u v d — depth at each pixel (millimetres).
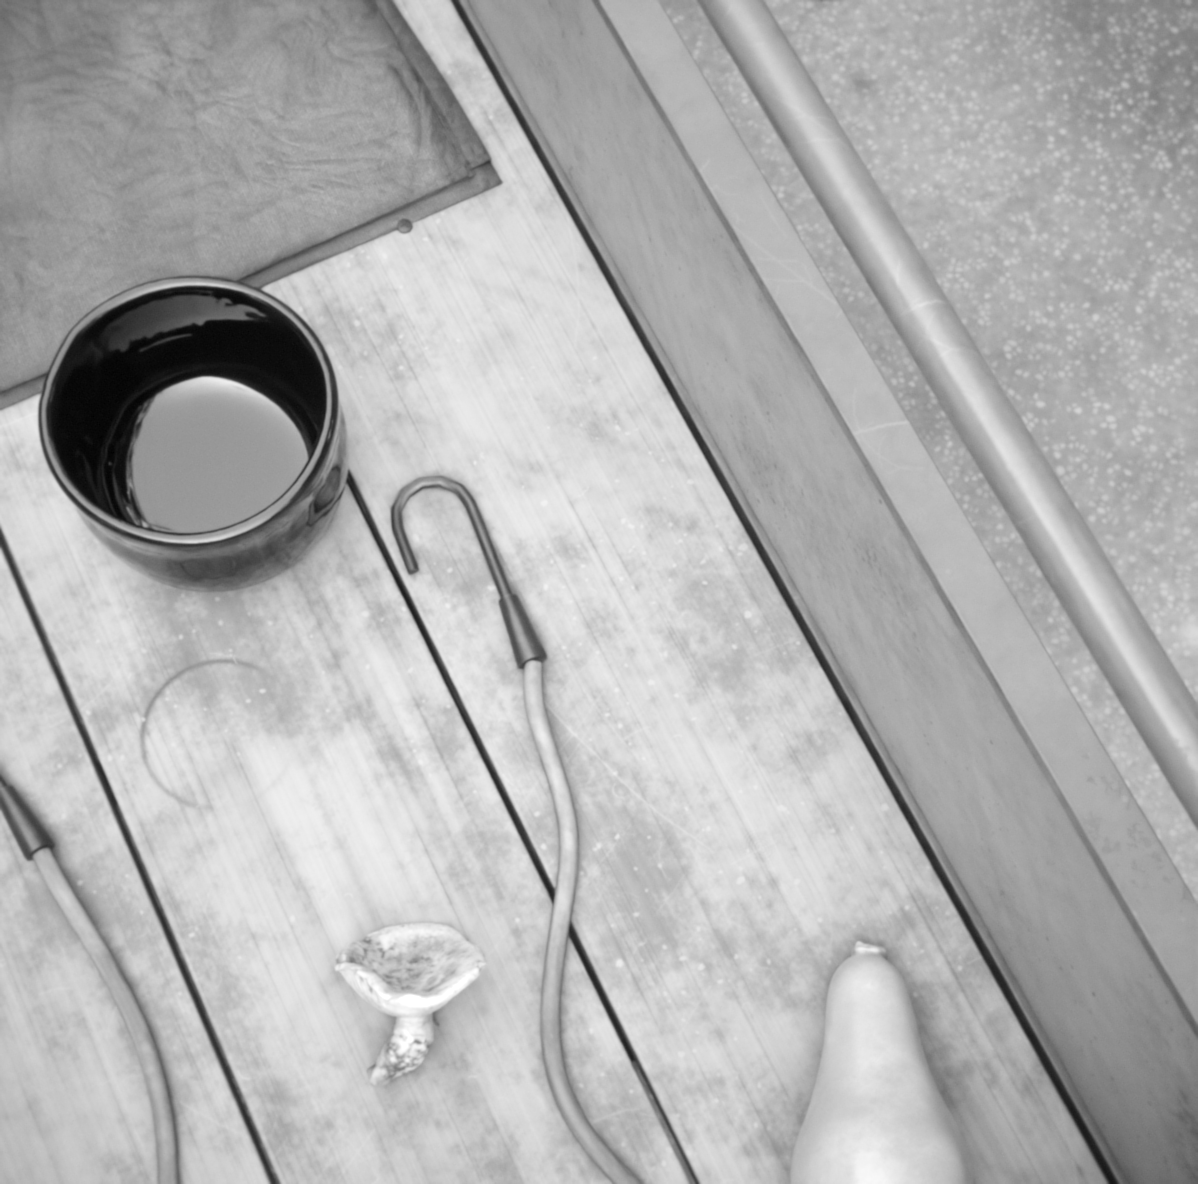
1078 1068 770
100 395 843
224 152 921
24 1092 787
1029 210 1602
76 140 924
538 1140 783
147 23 945
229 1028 796
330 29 943
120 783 828
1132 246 1592
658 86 732
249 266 901
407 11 954
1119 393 1549
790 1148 782
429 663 847
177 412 870
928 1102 738
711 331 804
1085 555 573
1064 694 657
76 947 806
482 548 858
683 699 842
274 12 946
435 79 938
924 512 678
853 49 1651
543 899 814
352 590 857
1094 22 1661
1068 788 646
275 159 919
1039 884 716
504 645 849
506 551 863
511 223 916
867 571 747
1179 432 1539
